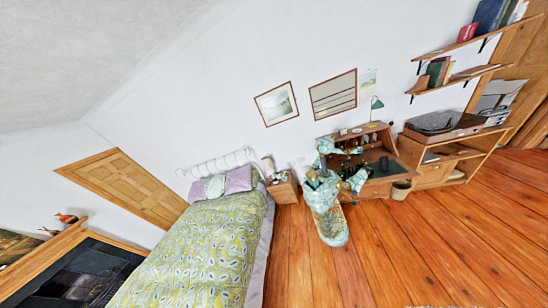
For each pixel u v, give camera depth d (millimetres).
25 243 1276
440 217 1273
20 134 1381
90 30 764
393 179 1050
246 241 1238
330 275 1244
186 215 1833
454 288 910
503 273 878
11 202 1274
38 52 741
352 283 1140
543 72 1204
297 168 2045
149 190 2431
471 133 1067
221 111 1572
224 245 1174
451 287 918
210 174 2344
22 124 1278
